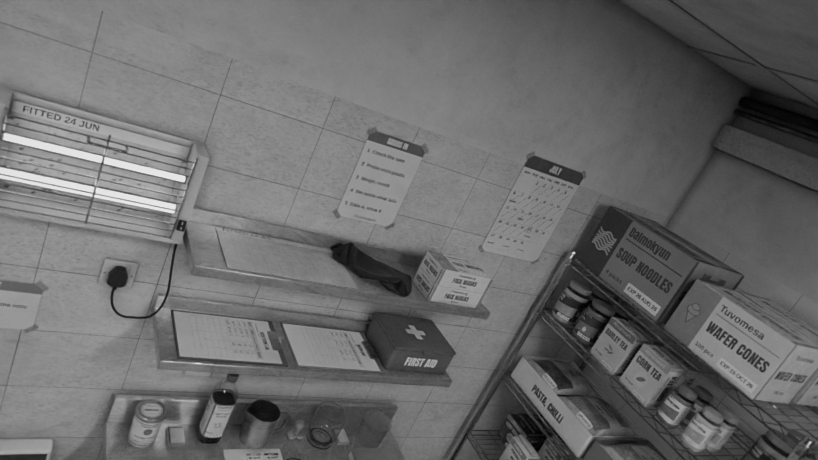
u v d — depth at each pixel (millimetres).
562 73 1918
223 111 1528
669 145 2300
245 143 1594
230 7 1415
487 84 1820
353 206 1832
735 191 2326
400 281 1793
